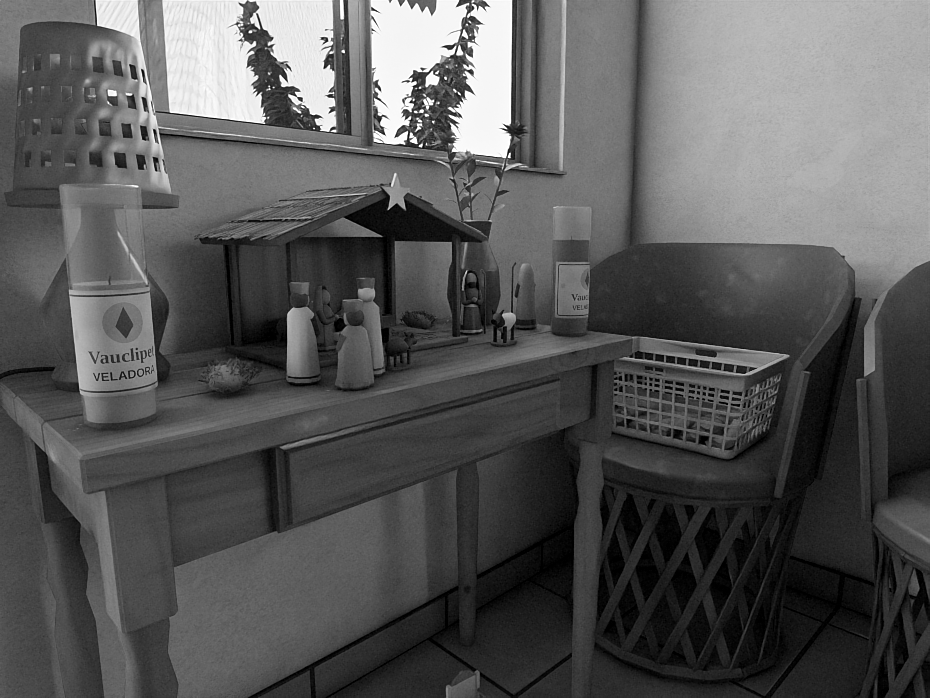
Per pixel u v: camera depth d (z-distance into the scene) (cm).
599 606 148.9
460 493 127.8
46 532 75.2
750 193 151.2
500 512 150.1
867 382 100.6
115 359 53.0
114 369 53.1
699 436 124.5
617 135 164.9
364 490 68.8
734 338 149.8
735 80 150.3
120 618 53.2
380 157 113.1
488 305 113.6
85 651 78.8
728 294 150.2
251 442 57.4
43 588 83.2
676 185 164.1
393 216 93.5
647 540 121.2
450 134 108.0
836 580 147.2
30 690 83.4
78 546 77.9
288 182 101.1
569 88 148.4
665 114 163.8
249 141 94.5
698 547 160.0
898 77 127.4
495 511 148.7
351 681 122.6
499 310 140.8
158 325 70.8
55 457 53.8
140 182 65.3
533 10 148.8
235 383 64.9
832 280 123.5
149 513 53.6
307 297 69.4
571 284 100.9
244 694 107.0
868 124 132.2
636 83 168.2
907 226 129.7
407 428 72.1
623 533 125.6
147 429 54.3
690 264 154.0
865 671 114.8
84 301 51.8
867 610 143.2
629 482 119.5
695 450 121.0
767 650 127.8
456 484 128.6
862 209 135.1
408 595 131.9
